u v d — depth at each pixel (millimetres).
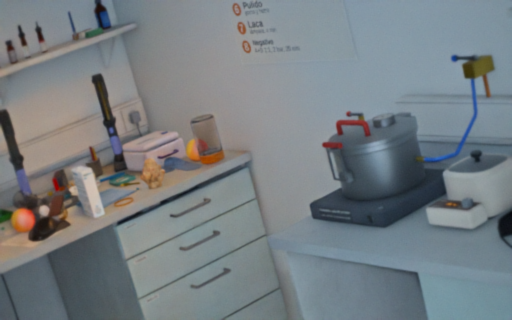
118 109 4029
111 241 3472
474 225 2430
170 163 3747
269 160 3639
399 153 2667
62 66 3936
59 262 3851
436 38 2866
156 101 4053
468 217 2426
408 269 2396
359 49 3113
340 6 3099
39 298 3896
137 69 4077
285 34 3333
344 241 2600
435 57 2894
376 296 3000
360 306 2965
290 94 3429
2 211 3719
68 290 3879
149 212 3485
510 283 2164
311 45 3258
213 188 3633
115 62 4070
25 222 3392
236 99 3660
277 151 3587
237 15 3482
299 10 3243
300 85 3375
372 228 2636
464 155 2920
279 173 3621
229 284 3690
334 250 2579
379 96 3119
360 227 2666
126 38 4061
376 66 3084
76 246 3691
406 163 2680
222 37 3597
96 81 3849
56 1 3906
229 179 3671
